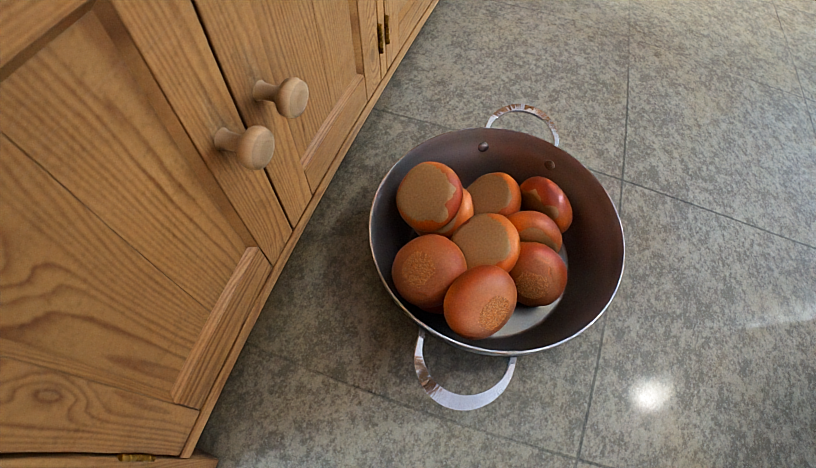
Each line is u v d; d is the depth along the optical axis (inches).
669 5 38.04
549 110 29.48
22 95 6.52
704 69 32.97
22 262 7.44
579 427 19.38
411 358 21.09
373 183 26.17
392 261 22.48
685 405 19.70
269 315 22.06
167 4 8.58
